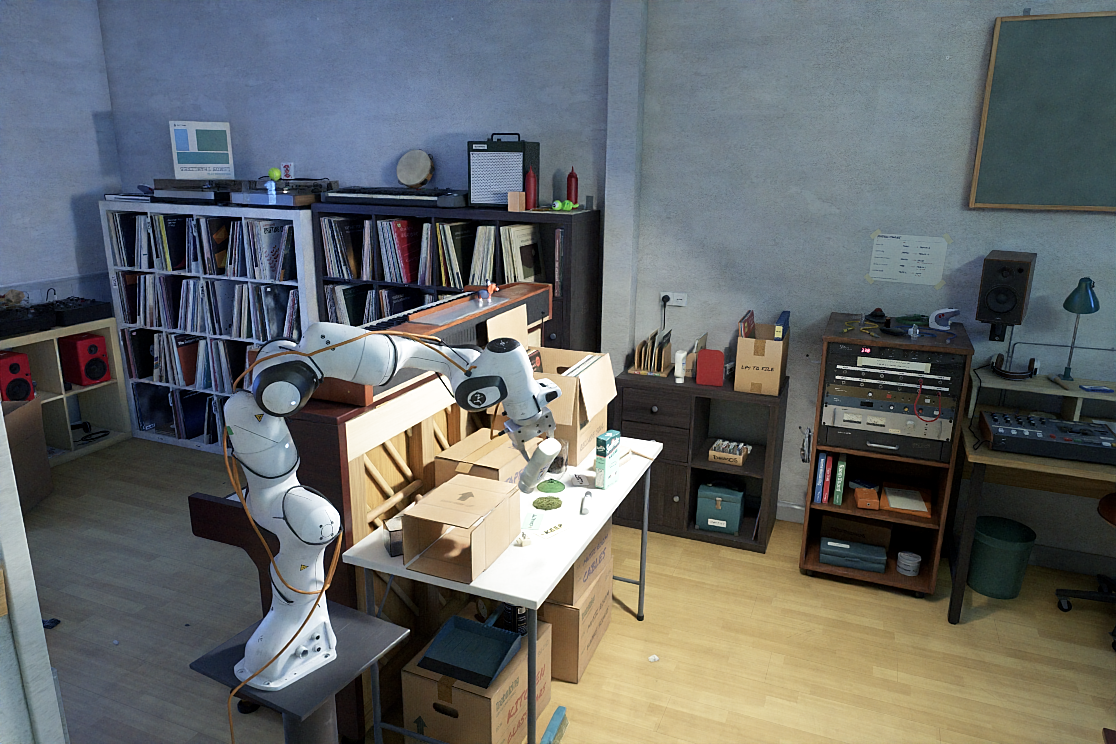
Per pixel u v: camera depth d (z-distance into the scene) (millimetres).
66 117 4765
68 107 4769
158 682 2688
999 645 2957
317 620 1699
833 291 3604
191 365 4733
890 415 3106
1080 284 2968
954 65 3205
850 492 3447
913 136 3325
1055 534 3494
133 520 3858
